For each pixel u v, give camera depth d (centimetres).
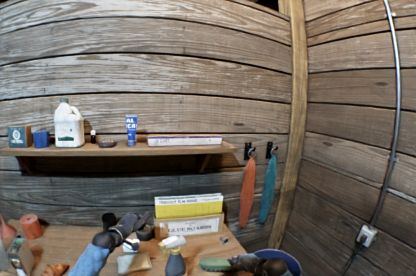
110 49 75.3
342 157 86.3
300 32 101.4
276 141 111.7
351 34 69.9
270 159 107.8
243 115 101.5
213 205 89.7
